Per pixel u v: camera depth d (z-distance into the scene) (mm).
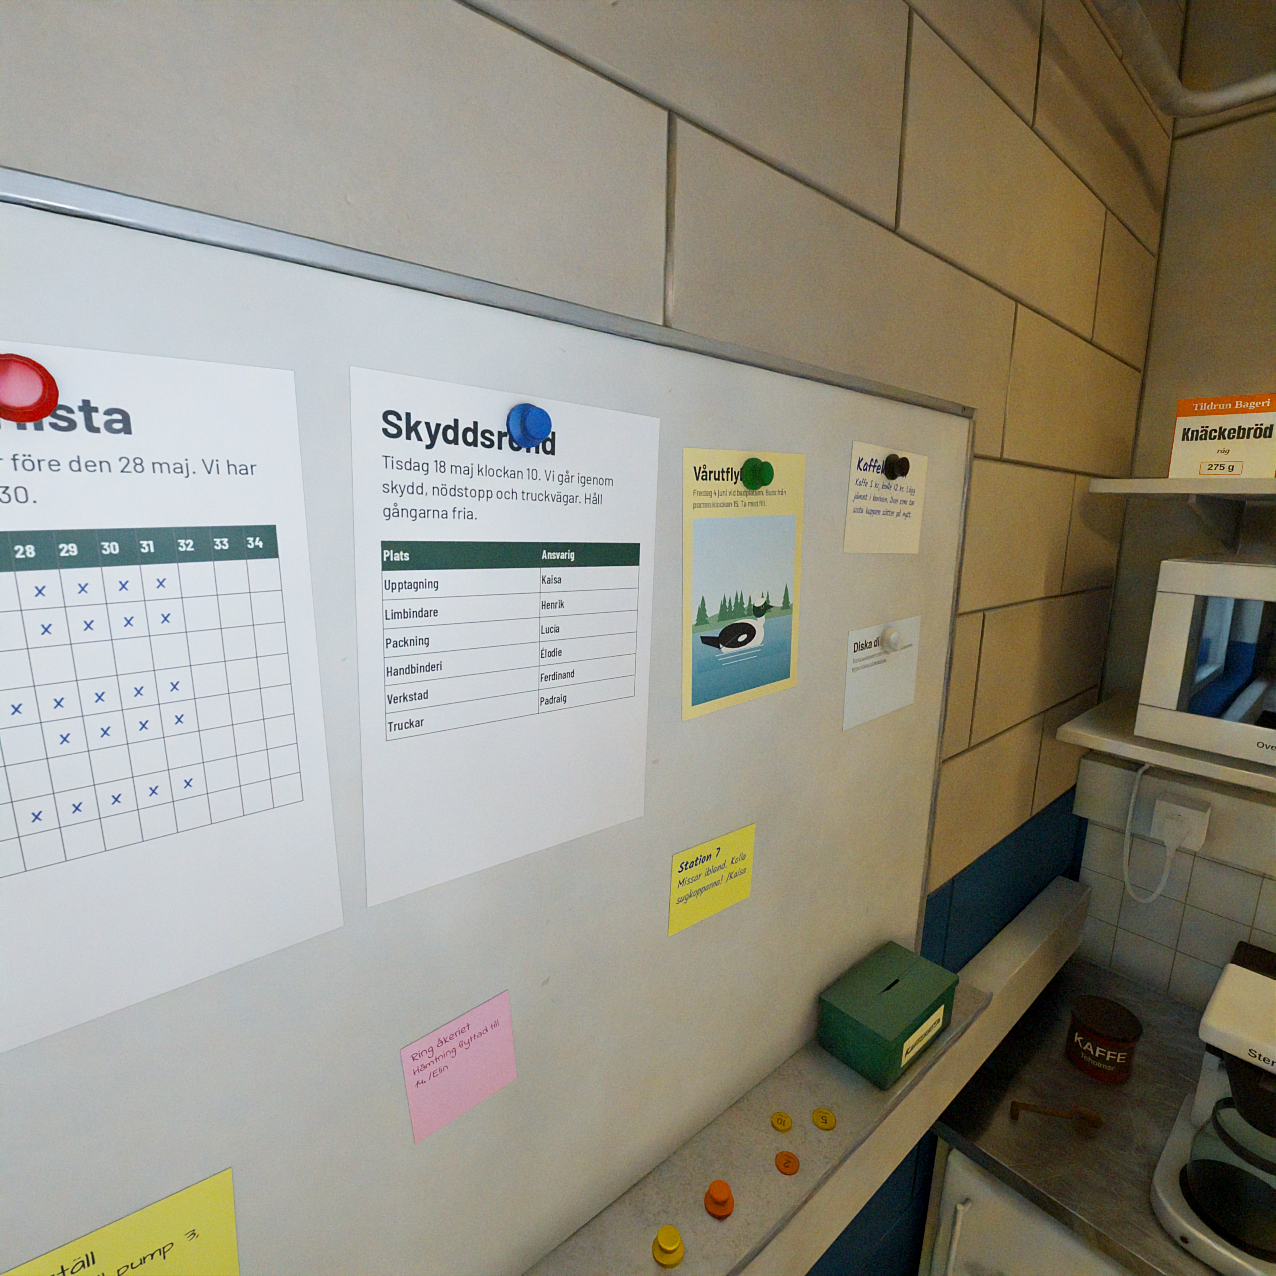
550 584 431
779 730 619
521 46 377
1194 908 1239
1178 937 1262
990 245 771
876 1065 686
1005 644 976
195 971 328
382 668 368
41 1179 297
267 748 335
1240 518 1130
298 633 337
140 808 303
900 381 687
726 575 539
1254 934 1173
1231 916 1196
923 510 734
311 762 351
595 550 451
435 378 363
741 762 589
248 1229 364
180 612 303
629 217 443
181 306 286
